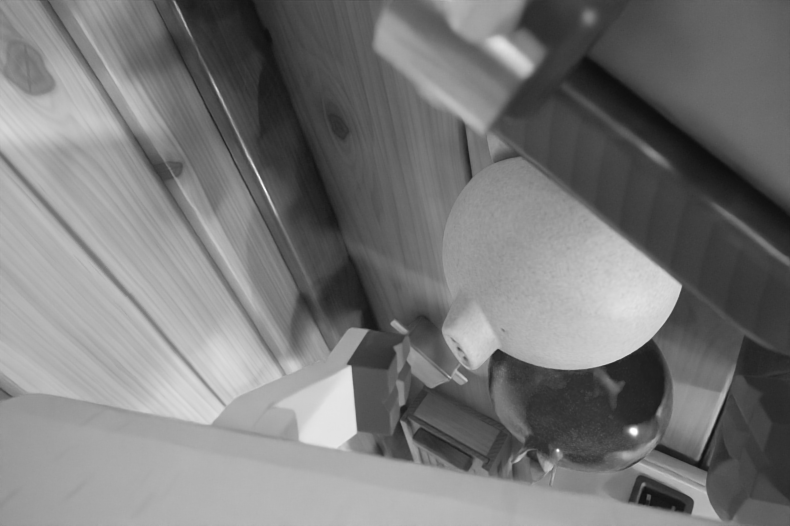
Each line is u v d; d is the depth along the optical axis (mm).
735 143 56
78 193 256
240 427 85
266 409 90
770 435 85
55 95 236
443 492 62
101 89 255
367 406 107
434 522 58
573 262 138
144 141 278
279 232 352
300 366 434
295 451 70
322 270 394
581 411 226
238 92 292
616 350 152
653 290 142
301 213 359
